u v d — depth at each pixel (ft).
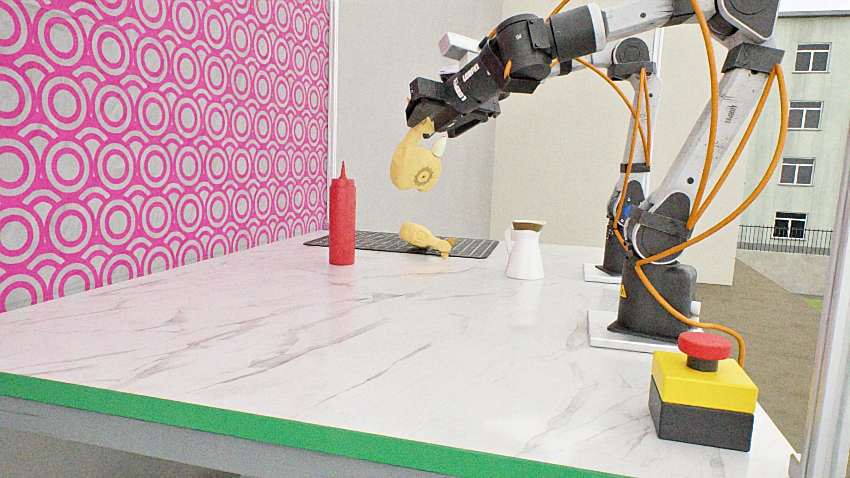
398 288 3.146
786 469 1.393
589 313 2.632
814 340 10.512
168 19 3.244
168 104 3.296
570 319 2.657
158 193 3.271
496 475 1.420
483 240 5.092
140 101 3.084
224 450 1.660
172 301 2.698
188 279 3.164
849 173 1.178
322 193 5.413
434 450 1.454
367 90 6.930
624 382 1.912
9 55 2.361
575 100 15.665
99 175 2.855
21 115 2.431
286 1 4.501
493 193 16.621
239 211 4.082
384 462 1.495
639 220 2.236
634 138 3.168
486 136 15.043
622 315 2.393
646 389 1.859
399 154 3.010
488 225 16.483
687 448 1.479
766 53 2.109
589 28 2.228
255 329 2.324
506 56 2.325
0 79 2.332
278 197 4.609
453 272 3.649
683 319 2.233
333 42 5.290
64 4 2.592
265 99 4.308
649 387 1.877
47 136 2.558
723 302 13.233
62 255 2.680
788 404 7.572
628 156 3.520
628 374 1.986
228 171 3.916
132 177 3.069
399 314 2.628
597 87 15.466
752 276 16.626
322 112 5.282
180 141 3.419
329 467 1.577
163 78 3.241
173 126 3.350
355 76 6.552
